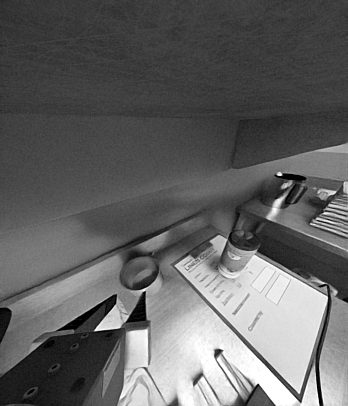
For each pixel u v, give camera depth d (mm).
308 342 235
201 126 292
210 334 251
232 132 361
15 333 262
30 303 256
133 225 335
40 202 198
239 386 188
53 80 63
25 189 181
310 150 283
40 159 174
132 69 55
